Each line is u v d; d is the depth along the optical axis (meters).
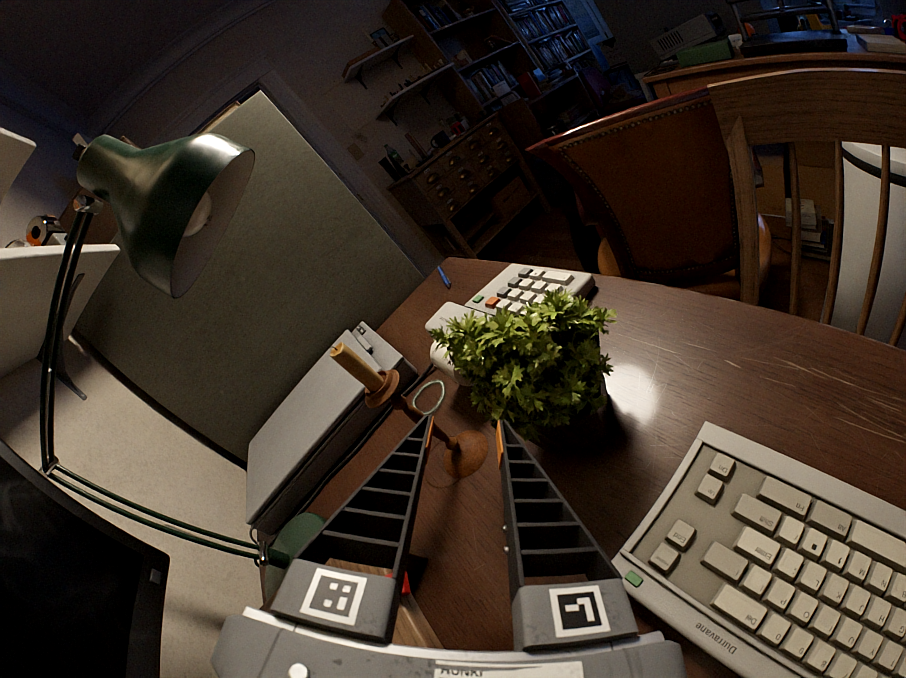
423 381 0.490
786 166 0.891
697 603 0.122
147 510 0.244
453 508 0.309
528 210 2.556
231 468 0.620
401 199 2.059
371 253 0.688
